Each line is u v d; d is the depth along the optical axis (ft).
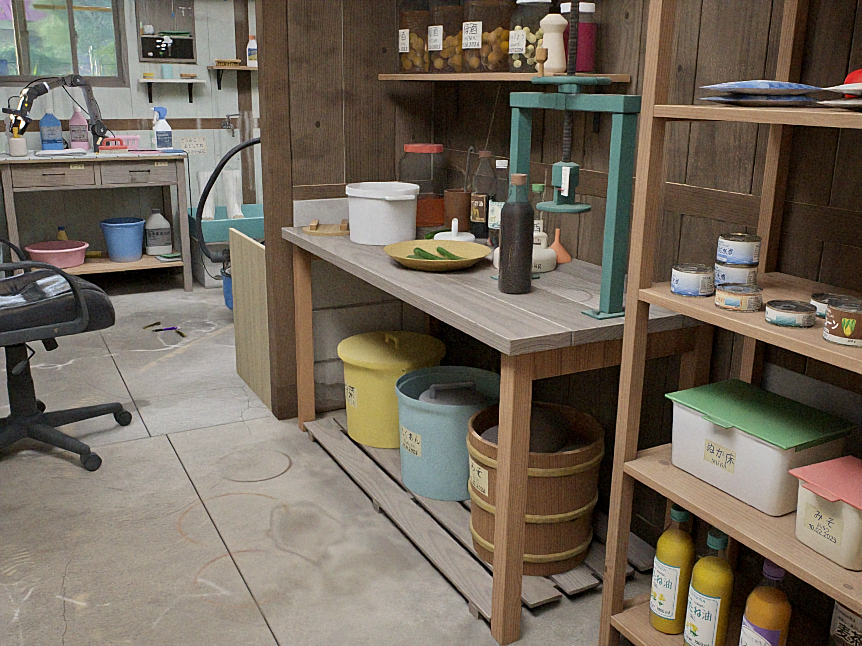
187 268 15.751
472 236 8.091
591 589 6.664
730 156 5.985
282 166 9.141
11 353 8.666
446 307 5.941
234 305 11.170
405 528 7.291
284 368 9.753
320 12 8.931
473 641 6.020
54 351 12.306
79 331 8.236
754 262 5.084
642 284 5.168
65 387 10.874
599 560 6.837
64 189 14.421
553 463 6.280
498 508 5.774
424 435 7.644
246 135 17.378
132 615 6.256
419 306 6.294
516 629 5.994
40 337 8.048
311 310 9.260
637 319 5.222
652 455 5.599
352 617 6.274
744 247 5.041
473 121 9.068
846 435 4.856
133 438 9.356
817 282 5.410
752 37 5.693
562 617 6.308
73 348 12.455
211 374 11.435
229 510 7.816
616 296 5.751
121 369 11.581
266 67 8.793
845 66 5.105
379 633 6.096
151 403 10.378
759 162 5.764
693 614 5.244
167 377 11.295
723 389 5.456
